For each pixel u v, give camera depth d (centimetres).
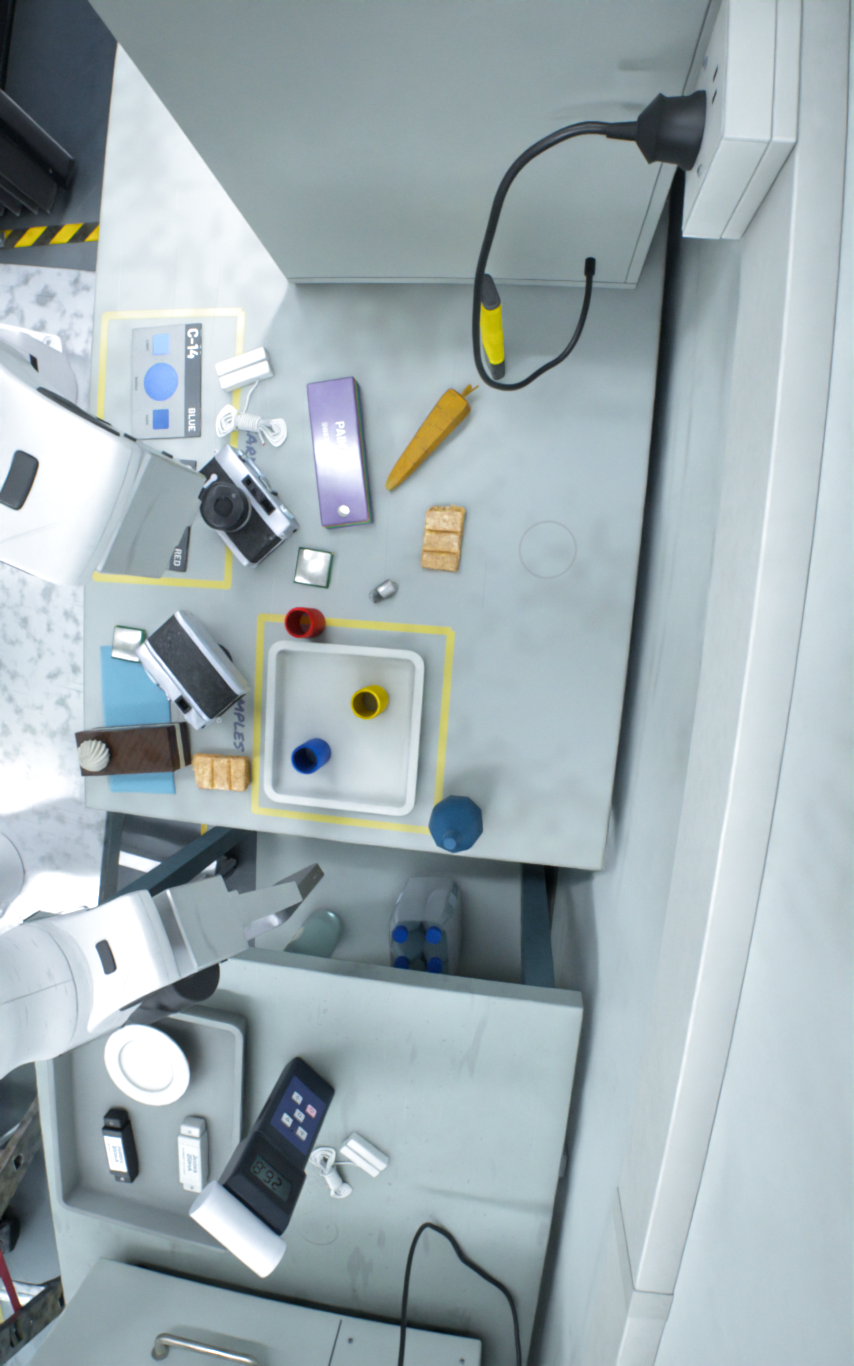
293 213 51.9
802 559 29.6
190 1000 44.7
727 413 44.6
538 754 68.7
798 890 27.9
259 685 71.5
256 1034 77.7
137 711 73.6
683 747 49.6
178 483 30.8
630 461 63.6
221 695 66.7
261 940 148.0
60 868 100.6
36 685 96.8
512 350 63.5
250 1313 78.2
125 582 71.9
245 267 65.6
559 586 66.1
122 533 28.8
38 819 99.9
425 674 69.0
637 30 31.6
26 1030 34.6
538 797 69.3
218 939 45.4
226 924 46.7
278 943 147.6
